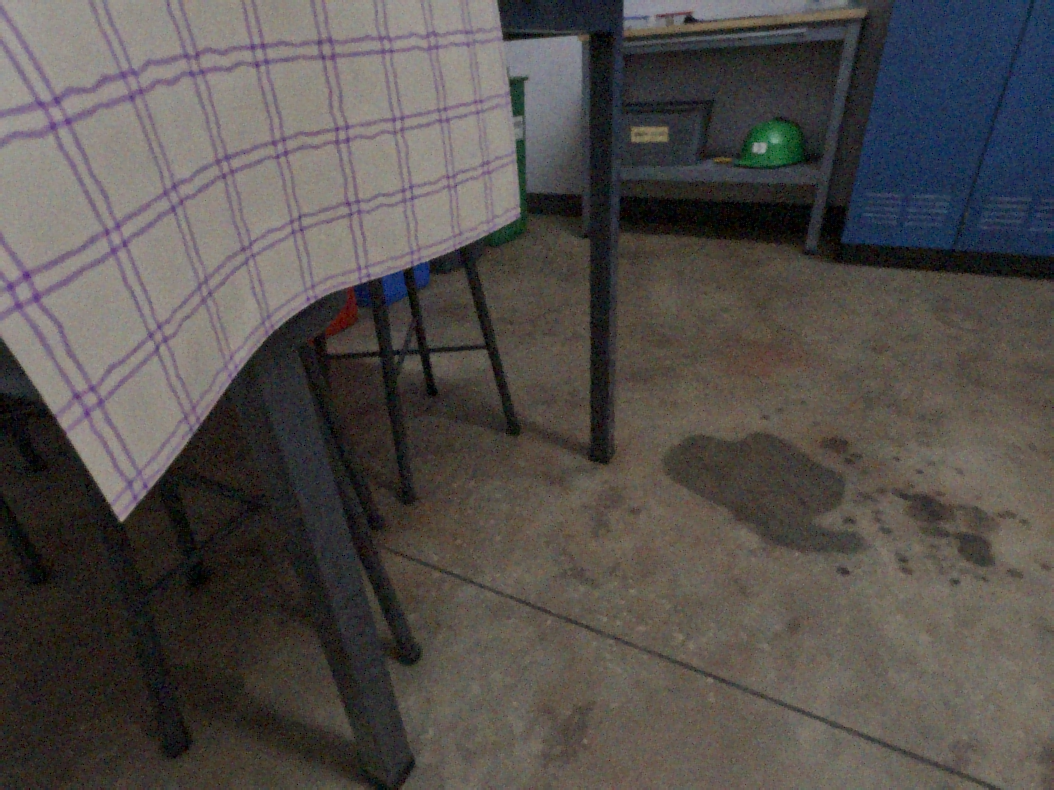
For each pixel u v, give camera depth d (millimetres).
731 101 2219
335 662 494
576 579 819
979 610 740
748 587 790
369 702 515
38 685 723
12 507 1036
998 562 805
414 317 1155
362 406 1279
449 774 603
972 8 1482
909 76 1598
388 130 339
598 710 653
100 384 200
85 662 747
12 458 1175
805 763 594
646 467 1033
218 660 738
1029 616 729
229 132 264
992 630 715
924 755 595
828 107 2088
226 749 639
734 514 915
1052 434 1052
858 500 928
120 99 206
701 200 2434
